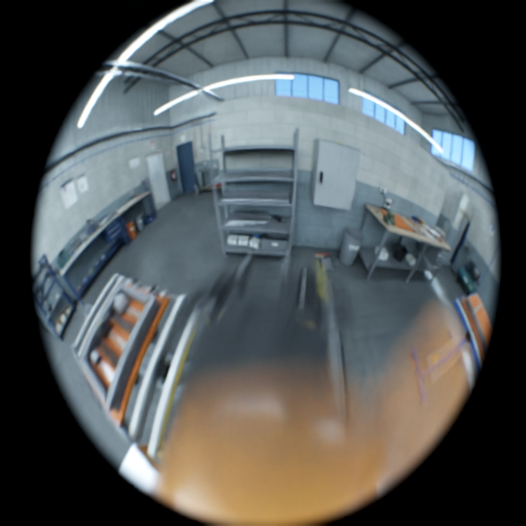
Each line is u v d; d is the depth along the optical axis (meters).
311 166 1.809
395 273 2.034
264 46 1.784
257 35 1.270
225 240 2.765
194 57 1.680
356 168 1.461
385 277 1.982
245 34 1.192
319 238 2.460
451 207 1.756
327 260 2.322
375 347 1.201
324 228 2.337
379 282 1.914
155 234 3.121
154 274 2.071
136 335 0.422
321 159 1.506
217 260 2.341
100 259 2.088
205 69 2.543
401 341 1.145
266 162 1.869
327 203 1.823
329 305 0.099
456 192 1.356
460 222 1.191
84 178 1.136
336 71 2.269
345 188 1.651
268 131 1.602
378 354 1.131
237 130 1.619
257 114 1.466
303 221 2.327
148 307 0.535
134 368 0.355
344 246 2.128
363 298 1.728
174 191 5.423
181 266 2.231
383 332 1.309
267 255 2.426
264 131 1.607
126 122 1.846
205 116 3.773
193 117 3.822
